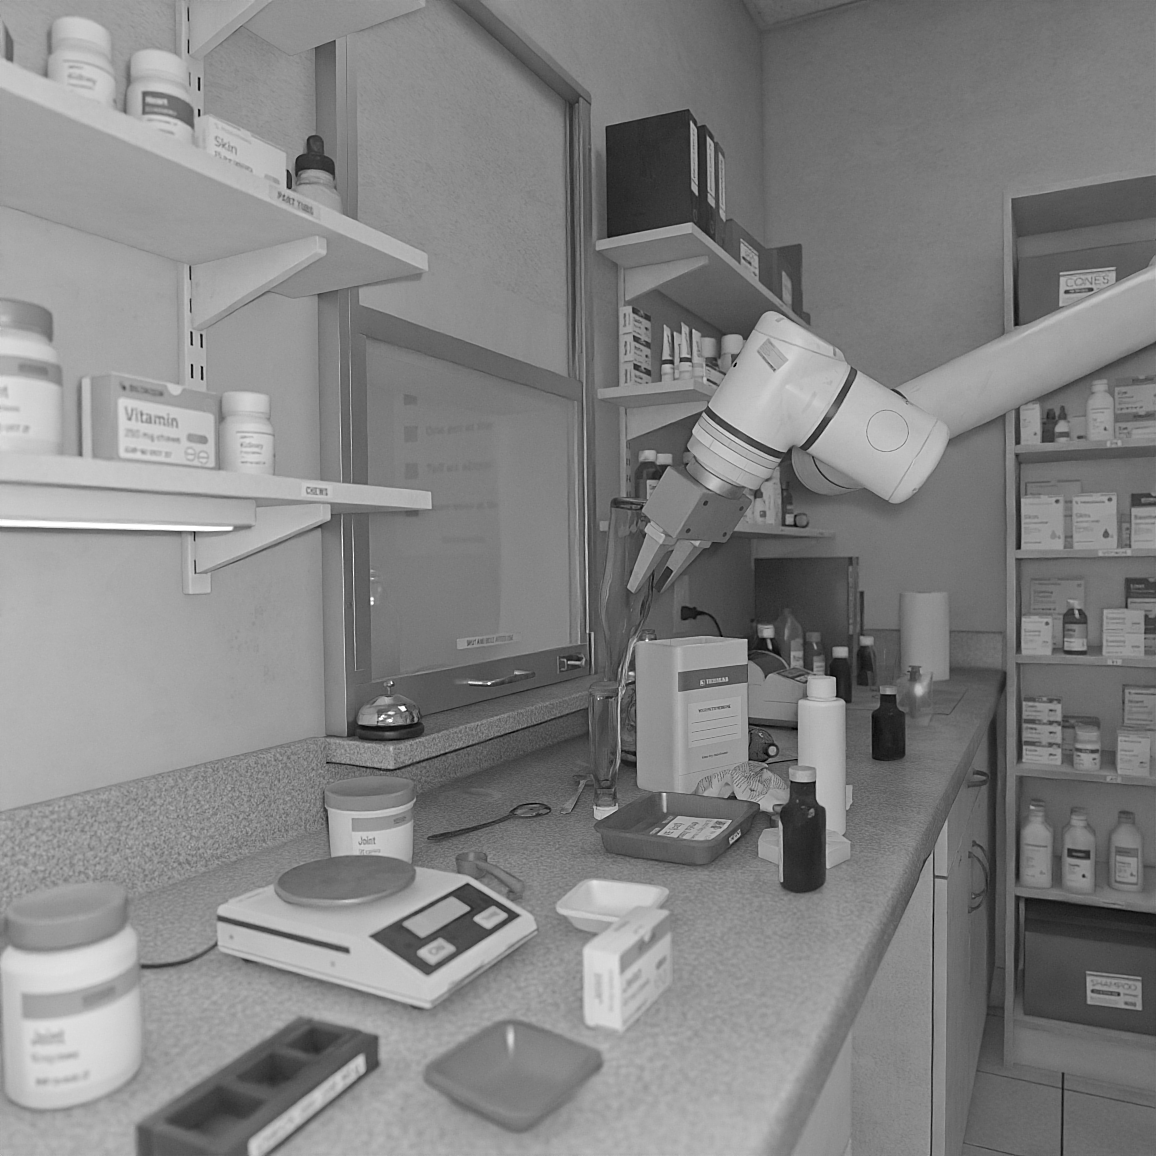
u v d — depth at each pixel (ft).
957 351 7.967
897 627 8.265
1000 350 3.529
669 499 3.286
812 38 8.474
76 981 1.633
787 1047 1.825
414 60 4.026
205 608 3.048
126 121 2.054
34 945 1.629
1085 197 6.794
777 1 8.177
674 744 3.774
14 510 1.885
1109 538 6.694
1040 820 6.905
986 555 7.902
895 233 8.181
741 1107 1.624
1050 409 7.235
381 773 3.723
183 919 2.529
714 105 7.501
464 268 4.367
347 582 3.493
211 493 2.272
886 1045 4.725
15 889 2.408
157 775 2.849
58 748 2.593
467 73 4.387
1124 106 7.314
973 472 7.934
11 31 2.461
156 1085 1.708
